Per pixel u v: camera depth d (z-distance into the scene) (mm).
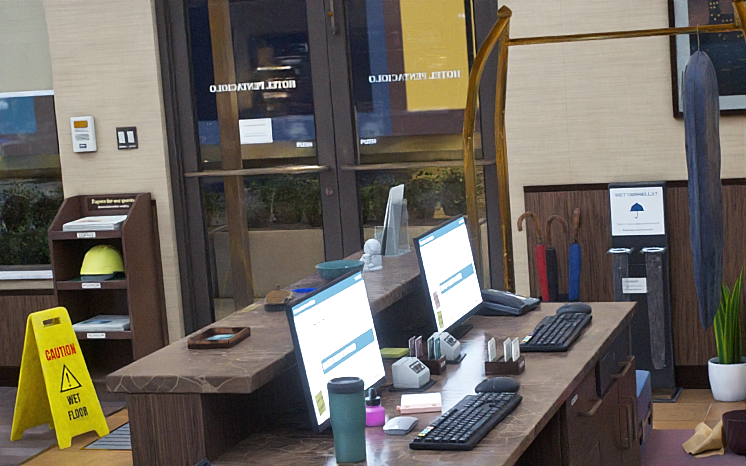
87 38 8208
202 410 3451
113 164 8272
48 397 7258
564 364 4187
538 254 7512
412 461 3374
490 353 4128
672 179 7395
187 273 8298
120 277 8156
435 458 3384
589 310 4807
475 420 3588
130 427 3510
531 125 7561
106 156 8278
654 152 7402
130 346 8388
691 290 7440
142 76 8145
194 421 3459
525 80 7537
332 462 3411
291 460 3450
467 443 3424
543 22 7469
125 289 8346
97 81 8228
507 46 5642
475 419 3600
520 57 7528
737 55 7208
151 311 8201
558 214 7580
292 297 4168
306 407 3920
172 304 8290
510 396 3789
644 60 7352
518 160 7607
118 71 8183
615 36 5392
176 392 3457
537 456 4010
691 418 6989
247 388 3402
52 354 7323
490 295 4930
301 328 3532
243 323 4012
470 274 4833
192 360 3602
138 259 8078
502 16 5474
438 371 4165
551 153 7552
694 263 5214
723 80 7244
